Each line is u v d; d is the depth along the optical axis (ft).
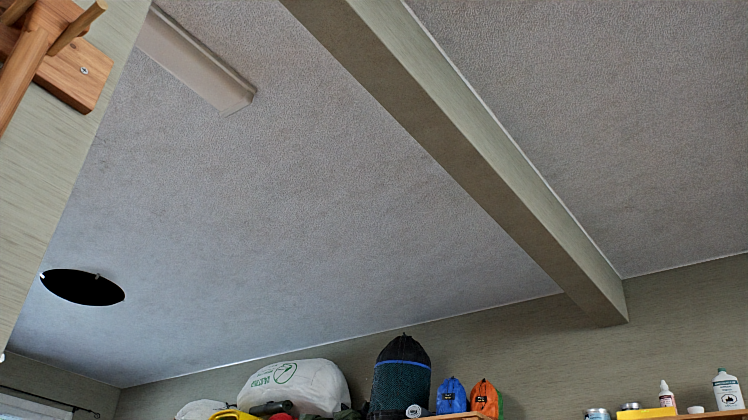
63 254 10.298
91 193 8.616
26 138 2.231
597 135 6.888
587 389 9.190
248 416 11.450
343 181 7.969
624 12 5.473
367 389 11.758
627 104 6.444
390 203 8.335
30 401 14.995
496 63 6.081
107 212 9.031
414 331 11.754
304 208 8.585
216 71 6.226
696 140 6.851
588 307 8.915
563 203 8.062
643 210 8.082
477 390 9.258
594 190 7.776
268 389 11.675
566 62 6.011
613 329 9.399
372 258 9.704
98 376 16.314
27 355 15.162
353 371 12.200
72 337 13.812
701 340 8.557
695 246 8.762
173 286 11.106
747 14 5.406
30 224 2.149
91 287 10.737
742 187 7.523
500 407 9.561
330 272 10.217
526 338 10.227
